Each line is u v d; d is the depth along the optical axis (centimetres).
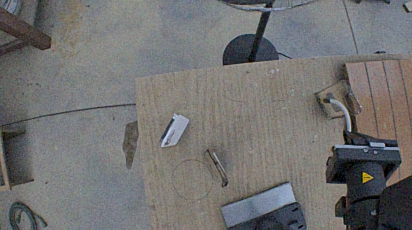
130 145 132.0
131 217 129.1
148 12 137.6
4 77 139.9
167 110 57.7
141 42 136.3
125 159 131.6
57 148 133.8
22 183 121.3
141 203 129.4
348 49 130.9
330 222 54.0
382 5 132.1
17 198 132.8
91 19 139.2
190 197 56.0
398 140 51.0
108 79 135.5
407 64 52.2
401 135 51.1
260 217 52.9
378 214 23.3
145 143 57.4
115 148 132.3
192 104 57.6
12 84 139.0
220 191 55.8
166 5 137.4
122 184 130.6
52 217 130.9
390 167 29.1
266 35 133.5
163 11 137.2
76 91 135.9
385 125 51.5
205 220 55.5
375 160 27.9
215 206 55.6
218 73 57.9
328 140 55.6
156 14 137.2
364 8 132.4
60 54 138.5
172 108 57.7
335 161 29.9
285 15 133.9
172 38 135.6
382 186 25.4
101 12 139.2
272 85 57.1
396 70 52.3
